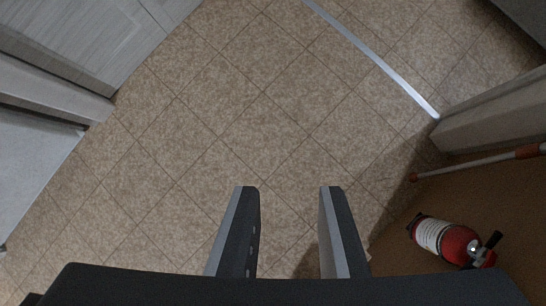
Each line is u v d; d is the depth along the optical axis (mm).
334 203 105
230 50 1282
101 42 1022
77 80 1048
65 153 1165
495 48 1195
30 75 801
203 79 1283
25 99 861
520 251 481
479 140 882
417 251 837
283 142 1241
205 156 1261
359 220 1198
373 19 1245
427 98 1207
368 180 1206
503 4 1107
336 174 1217
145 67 1308
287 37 1268
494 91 830
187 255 1240
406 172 1196
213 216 1243
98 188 1289
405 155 1200
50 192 1309
